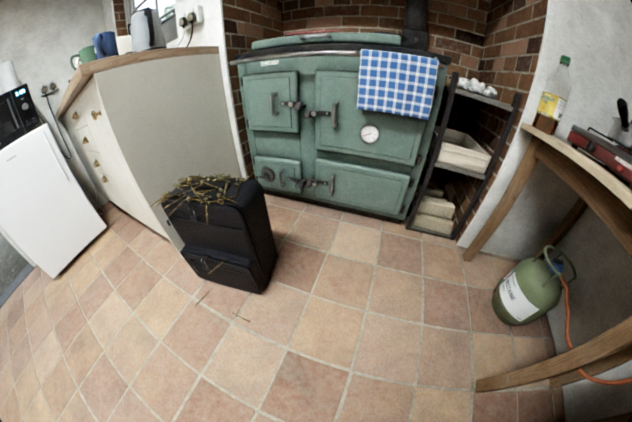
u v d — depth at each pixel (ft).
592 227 1.121
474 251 2.465
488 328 1.750
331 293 2.399
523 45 1.140
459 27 2.126
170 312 2.025
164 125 1.910
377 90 1.889
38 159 1.360
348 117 2.367
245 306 2.225
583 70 0.654
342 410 1.315
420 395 1.335
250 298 2.318
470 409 1.069
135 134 1.580
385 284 2.472
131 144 1.568
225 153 3.148
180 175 2.370
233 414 1.224
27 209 1.264
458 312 2.018
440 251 2.862
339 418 1.252
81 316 1.581
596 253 0.988
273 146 3.210
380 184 2.810
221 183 1.826
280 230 3.304
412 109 1.888
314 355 1.786
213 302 2.228
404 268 2.657
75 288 1.903
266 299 2.320
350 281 2.533
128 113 1.417
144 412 0.984
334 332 1.994
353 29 2.895
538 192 1.775
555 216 1.775
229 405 1.292
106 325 1.632
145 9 1.116
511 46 1.377
